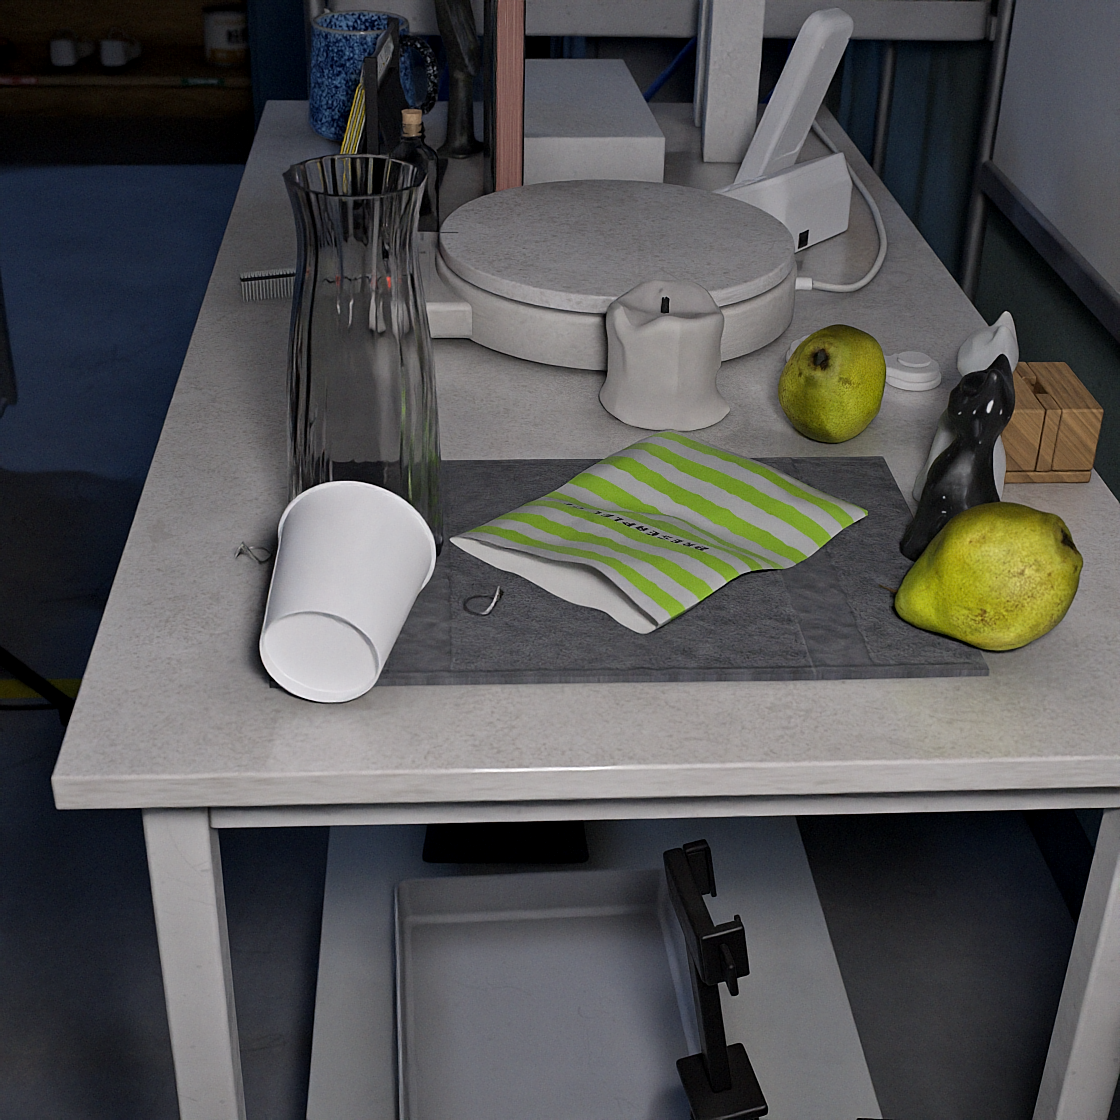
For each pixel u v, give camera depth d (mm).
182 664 814
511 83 1277
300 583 764
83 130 4198
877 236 1376
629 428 1053
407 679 801
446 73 2264
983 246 2060
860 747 770
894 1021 1651
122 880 1802
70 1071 1570
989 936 1759
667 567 861
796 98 1319
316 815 799
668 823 1596
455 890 1459
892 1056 1612
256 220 1374
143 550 908
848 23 1301
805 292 1263
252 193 1433
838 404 997
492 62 1271
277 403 1072
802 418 1010
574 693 801
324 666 780
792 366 1008
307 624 766
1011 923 1777
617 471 968
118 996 1655
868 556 913
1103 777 774
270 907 1771
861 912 1787
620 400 1050
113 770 741
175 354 3011
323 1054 1336
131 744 758
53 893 1781
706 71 1524
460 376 1115
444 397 1086
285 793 748
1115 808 843
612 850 1560
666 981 1410
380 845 1558
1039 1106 955
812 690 808
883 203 1451
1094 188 1484
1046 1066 944
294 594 760
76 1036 1608
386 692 798
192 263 3408
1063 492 993
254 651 826
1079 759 768
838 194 1353
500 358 1142
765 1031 1369
